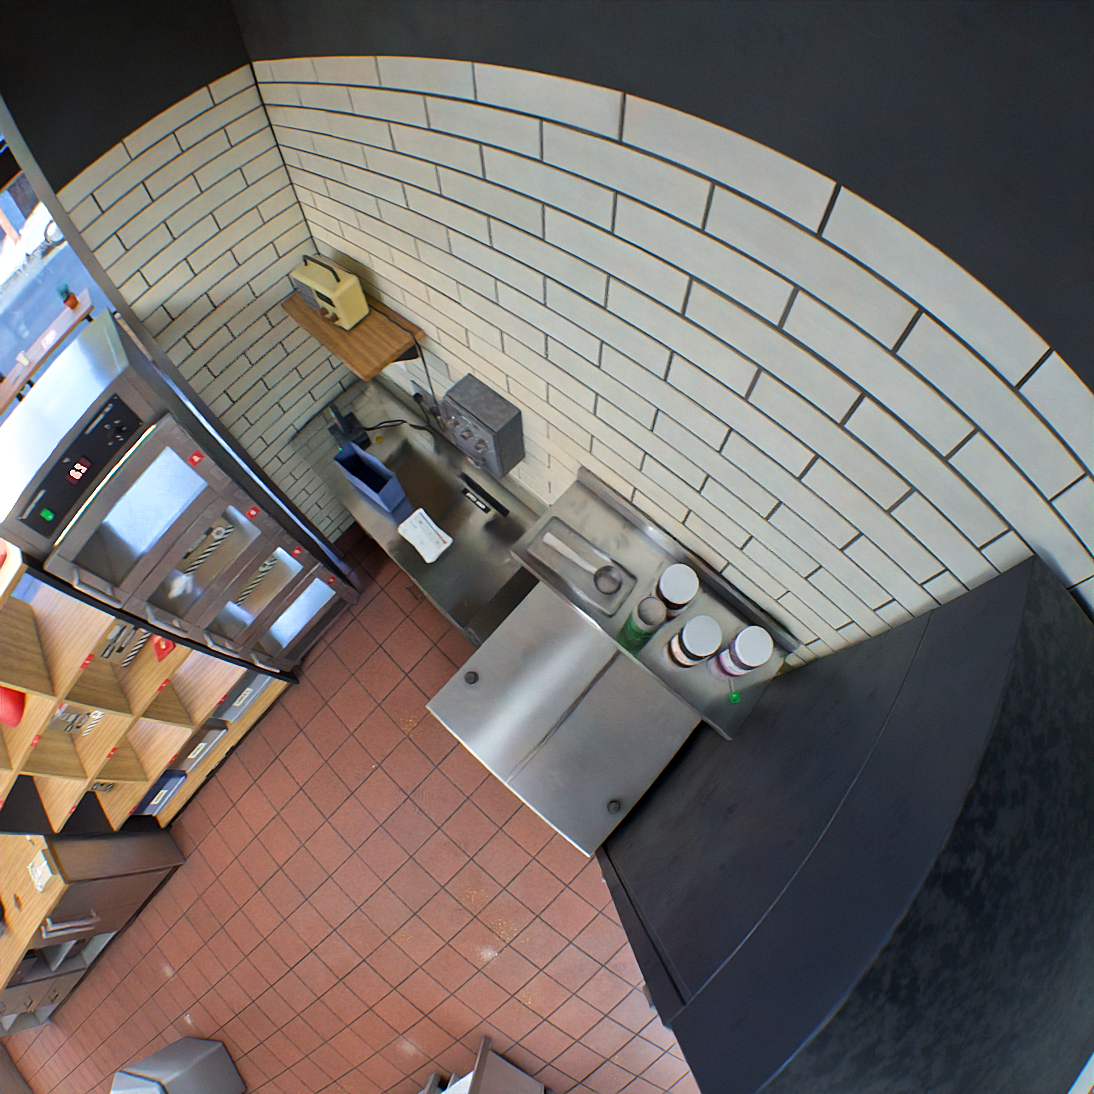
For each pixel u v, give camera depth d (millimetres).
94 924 1172
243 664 1720
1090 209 151
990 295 277
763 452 664
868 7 175
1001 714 288
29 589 2349
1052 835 230
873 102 239
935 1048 164
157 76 545
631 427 864
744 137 351
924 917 228
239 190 945
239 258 1086
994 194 215
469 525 1523
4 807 851
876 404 462
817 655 917
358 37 505
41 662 951
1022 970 175
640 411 810
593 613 1011
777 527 750
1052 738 270
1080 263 185
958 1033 164
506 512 1580
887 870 290
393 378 1659
